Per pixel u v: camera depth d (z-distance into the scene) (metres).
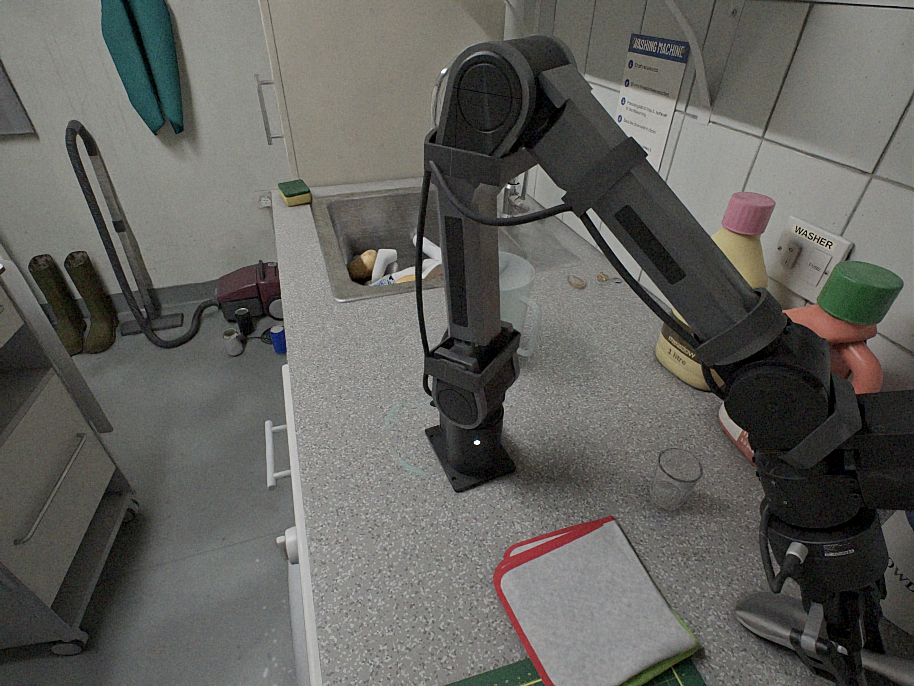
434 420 0.641
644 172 0.318
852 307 0.458
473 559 0.489
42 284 2.082
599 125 0.311
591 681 0.389
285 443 1.775
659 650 0.402
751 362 0.318
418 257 0.394
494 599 0.457
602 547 0.487
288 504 1.571
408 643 0.426
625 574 0.465
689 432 0.631
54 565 1.116
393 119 1.302
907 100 0.484
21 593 1.013
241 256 2.468
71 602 1.199
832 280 0.472
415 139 1.352
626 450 0.605
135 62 1.789
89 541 1.330
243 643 1.240
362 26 1.157
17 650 1.213
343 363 0.731
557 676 0.392
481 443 0.529
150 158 2.090
